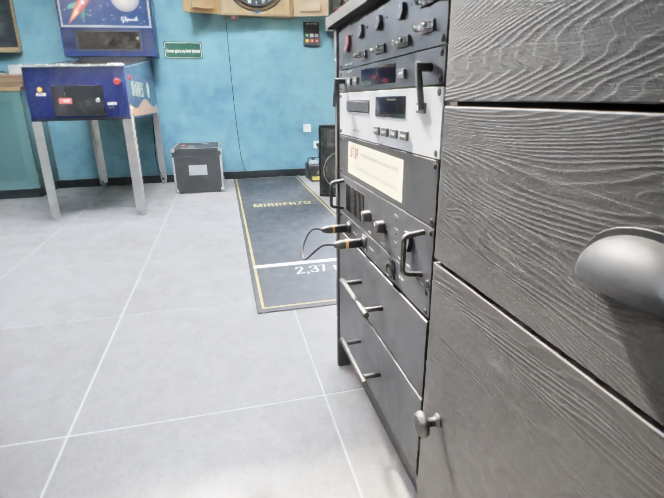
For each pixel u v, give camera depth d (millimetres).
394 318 738
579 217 304
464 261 463
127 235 2421
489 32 385
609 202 278
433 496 595
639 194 256
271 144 4157
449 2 483
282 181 3973
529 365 371
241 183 3898
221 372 1187
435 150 544
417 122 590
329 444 934
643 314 261
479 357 450
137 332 1396
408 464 745
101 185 3838
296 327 1421
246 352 1281
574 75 296
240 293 1676
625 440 280
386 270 744
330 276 1820
